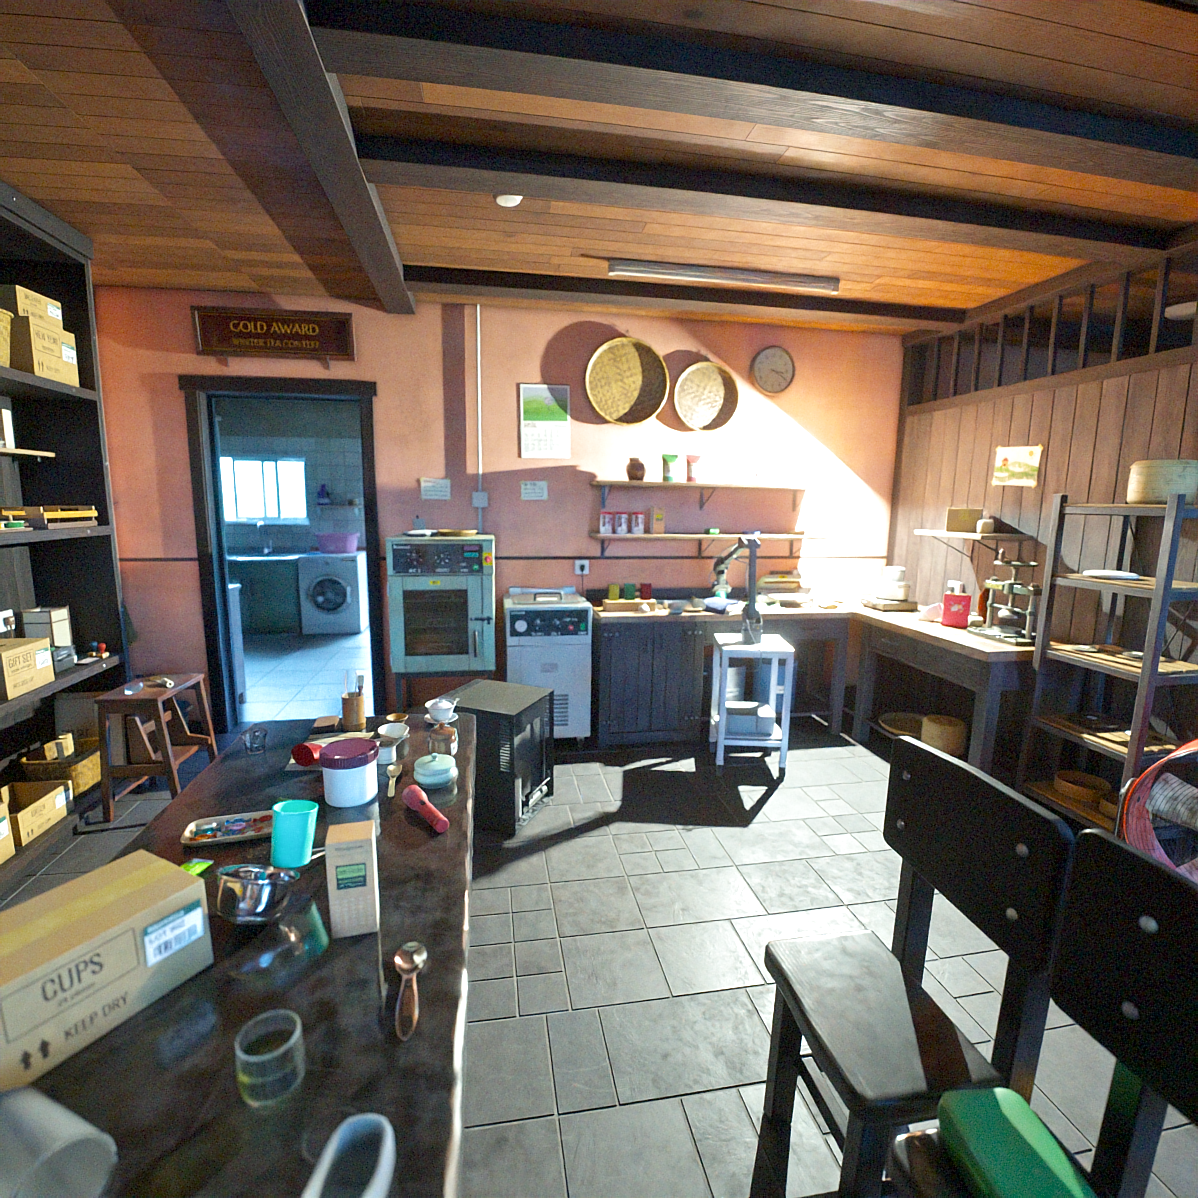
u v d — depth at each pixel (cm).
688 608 367.9
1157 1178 125.8
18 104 169.3
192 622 357.7
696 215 240.0
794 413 399.7
